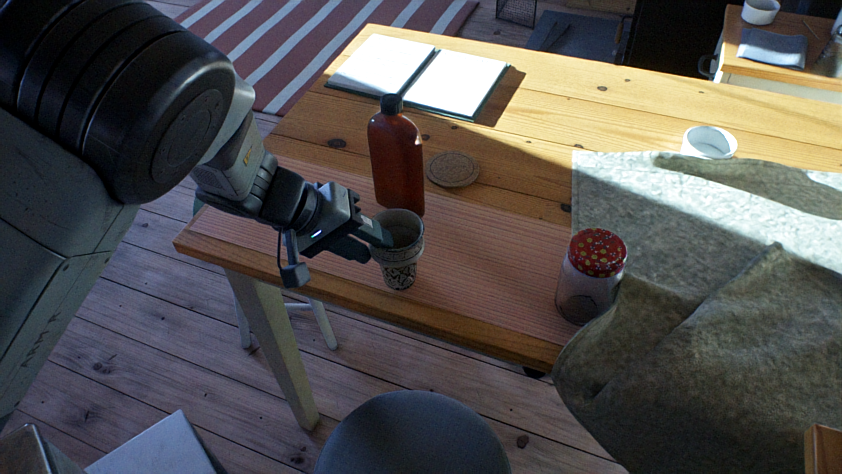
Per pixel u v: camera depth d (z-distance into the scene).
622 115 1.121
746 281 0.824
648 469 0.849
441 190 1.002
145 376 1.634
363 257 0.798
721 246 0.885
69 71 0.275
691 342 0.752
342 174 1.041
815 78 1.331
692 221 0.922
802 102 1.125
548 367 0.777
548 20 2.870
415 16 2.960
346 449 0.965
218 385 1.605
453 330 0.811
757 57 1.386
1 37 0.274
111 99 0.276
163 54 0.286
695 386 0.717
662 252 0.882
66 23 0.277
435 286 0.863
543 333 0.800
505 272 0.874
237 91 0.396
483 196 0.988
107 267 1.916
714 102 1.136
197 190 0.621
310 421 1.471
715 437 0.726
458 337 0.812
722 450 0.743
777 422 0.691
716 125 1.089
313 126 1.142
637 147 1.055
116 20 0.286
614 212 0.943
